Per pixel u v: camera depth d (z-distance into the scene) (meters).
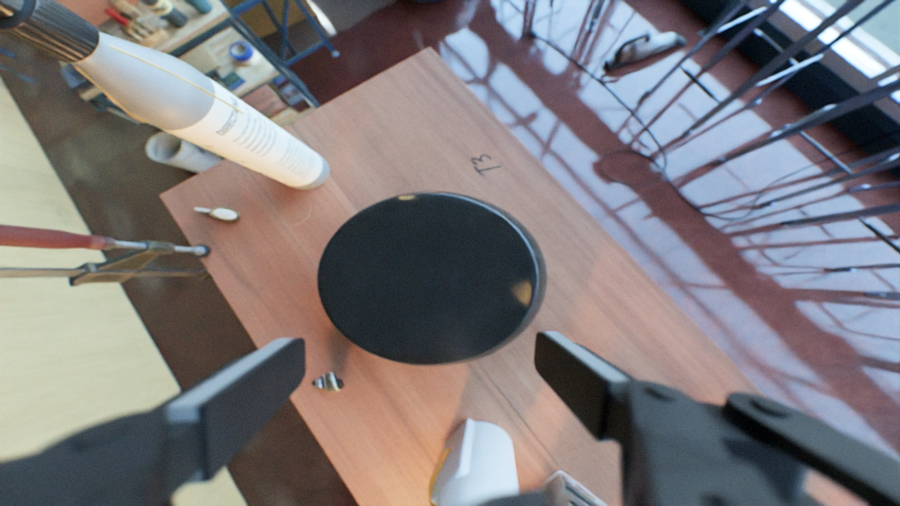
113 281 0.383
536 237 0.370
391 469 0.365
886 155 1.078
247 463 1.498
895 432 1.160
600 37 1.479
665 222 1.350
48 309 1.368
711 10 1.369
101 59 0.187
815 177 1.288
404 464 0.363
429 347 0.286
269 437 1.496
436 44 1.596
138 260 0.372
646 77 1.429
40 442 1.089
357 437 0.375
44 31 0.164
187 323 1.624
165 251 0.373
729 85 1.374
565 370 0.075
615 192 1.393
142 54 0.201
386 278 0.299
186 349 1.609
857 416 1.181
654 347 0.340
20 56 2.001
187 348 1.609
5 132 1.770
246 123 0.273
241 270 0.420
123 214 1.756
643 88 1.425
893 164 0.891
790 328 1.243
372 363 0.382
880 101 1.142
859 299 1.220
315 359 0.392
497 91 1.522
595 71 1.465
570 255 0.363
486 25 1.568
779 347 1.241
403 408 0.371
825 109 1.085
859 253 1.237
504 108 1.508
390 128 0.412
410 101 0.412
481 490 0.243
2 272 0.290
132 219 1.743
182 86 0.219
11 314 1.258
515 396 0.354
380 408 0.374
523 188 0.379
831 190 1.275
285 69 1.512
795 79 1.295
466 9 1.593
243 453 1.506
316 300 0.401
